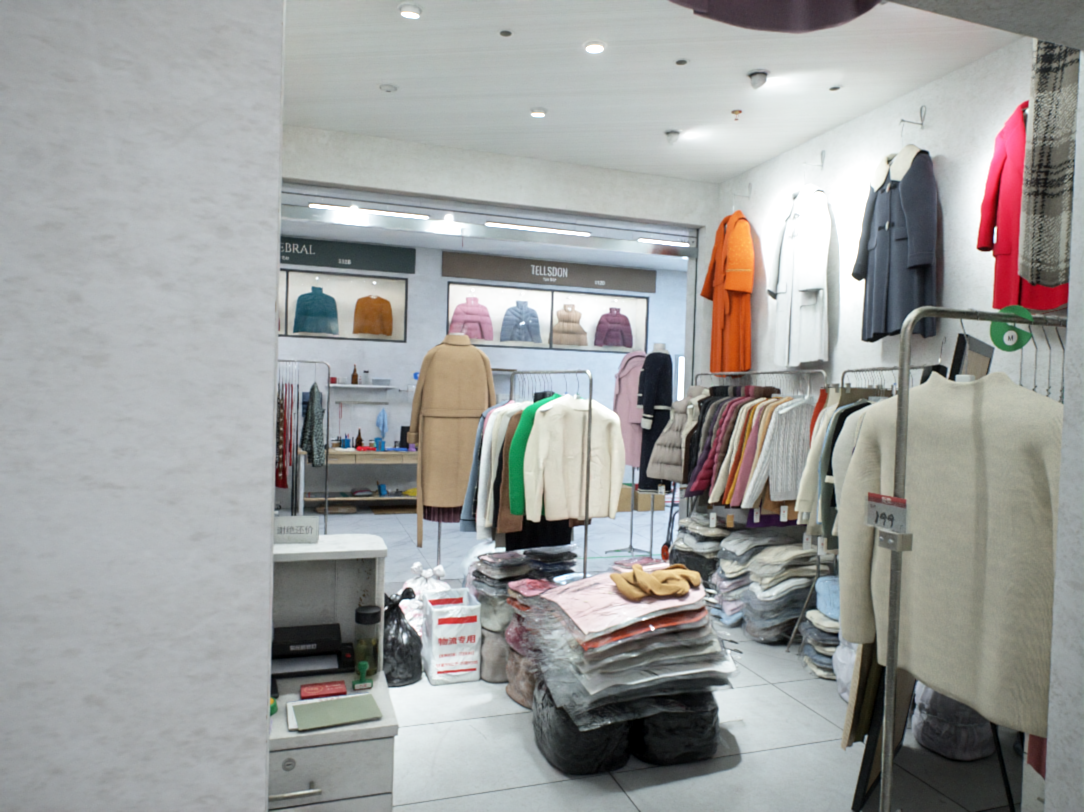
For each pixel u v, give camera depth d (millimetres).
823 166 4762
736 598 4692
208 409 483
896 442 1297
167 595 479
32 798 458
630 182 5715
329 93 4361
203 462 483
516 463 3415
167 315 473
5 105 441
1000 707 1206
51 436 455
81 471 461
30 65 445
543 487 3354
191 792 487
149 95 466
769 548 4544
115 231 462
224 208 482
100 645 467
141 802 478
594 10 3319
